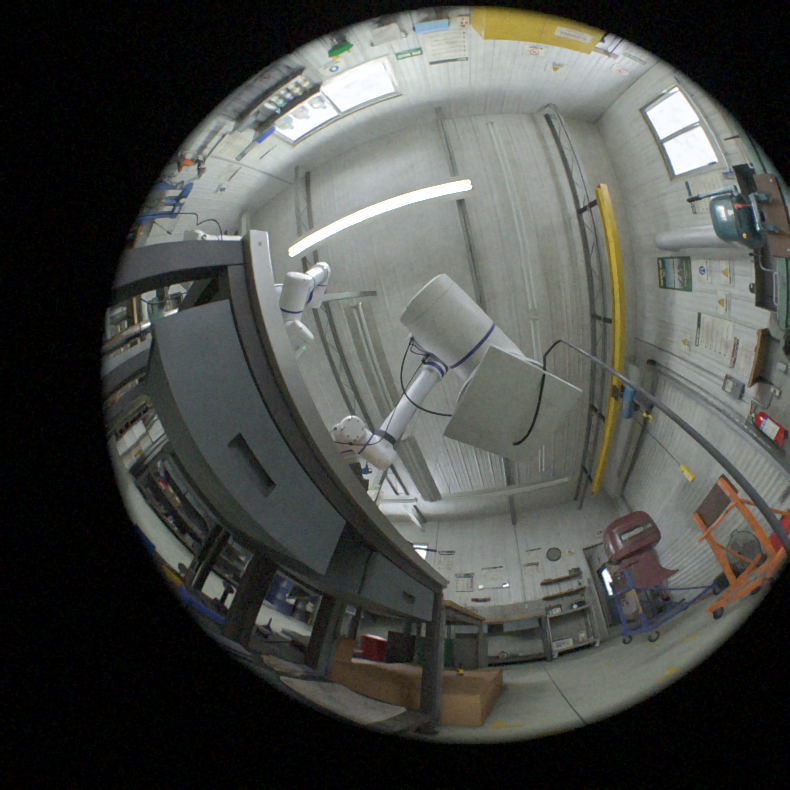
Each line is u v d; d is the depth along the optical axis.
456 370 0.503
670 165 0.854
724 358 1.138
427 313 0.425
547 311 2.590
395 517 4.369
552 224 2.149
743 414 0.895
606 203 1.469
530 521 3.943
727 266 0.827
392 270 2.392
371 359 1.977
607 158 1.635
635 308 2.515
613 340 2.177
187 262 0.086
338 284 2.425
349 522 0.381
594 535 3.137
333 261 2.298
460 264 2.382
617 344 2.138
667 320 1.936
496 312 2.601
